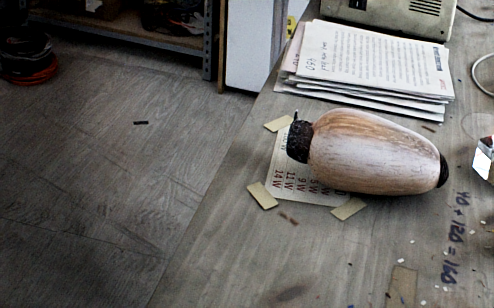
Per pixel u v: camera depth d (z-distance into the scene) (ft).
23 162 7.066
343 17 3.406
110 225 6.577
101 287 5.914
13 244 6.089
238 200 2.168
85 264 6.093
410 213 2.285
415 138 2.255
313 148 2.202
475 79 3.180
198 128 8.244
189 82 9.084
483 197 2.439
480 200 2.421
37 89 8.246
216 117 8.517
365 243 2.118
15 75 8.208
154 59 9.411
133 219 6.715
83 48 9.290
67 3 9.044
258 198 2.187
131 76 8.928
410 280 2.020
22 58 8.147
